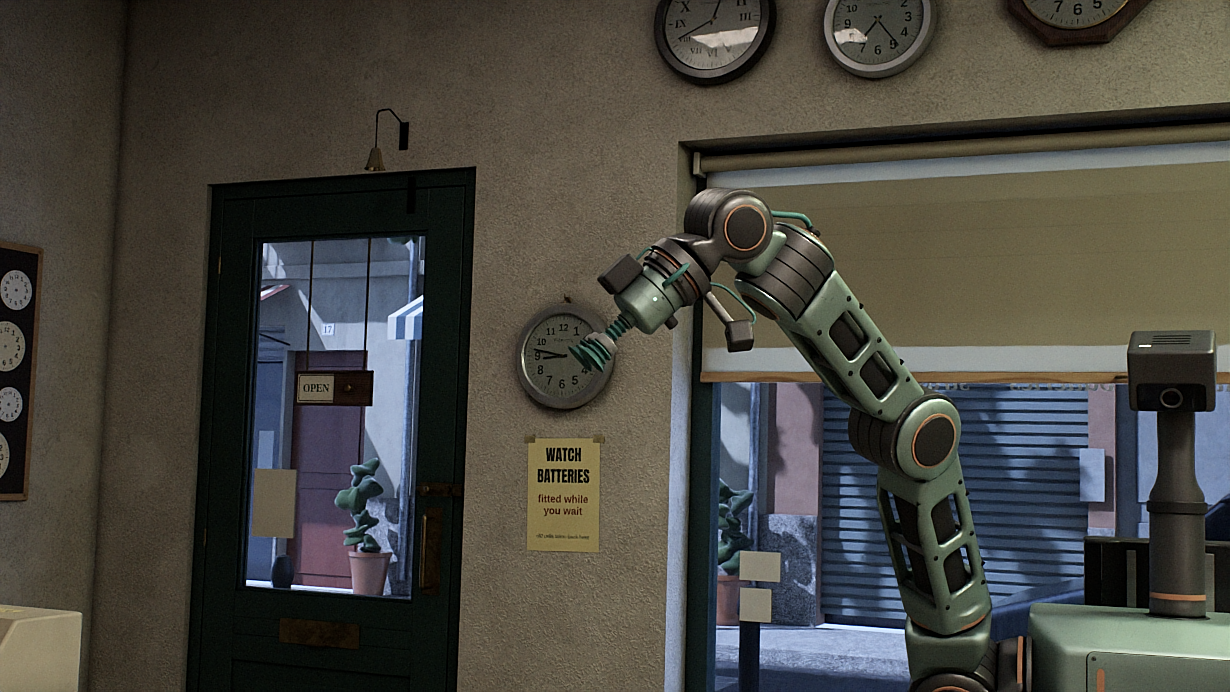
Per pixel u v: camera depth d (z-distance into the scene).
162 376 4.301
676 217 3.657
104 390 4.389
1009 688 1.598
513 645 3.734
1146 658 1.550
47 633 1.523
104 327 4.391
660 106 3.701
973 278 3.449
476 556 3.803
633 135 3.725
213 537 4.195
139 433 4.317
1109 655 1.562
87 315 4.327
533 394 3.729
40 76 4.166
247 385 4.203
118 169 4.449
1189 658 1.538
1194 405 1.556
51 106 4.204
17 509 4.073
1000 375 3.393
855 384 1.418
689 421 3.729
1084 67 3.268
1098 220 3.344
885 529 1.588
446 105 3.972
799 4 3.568
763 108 3.583
